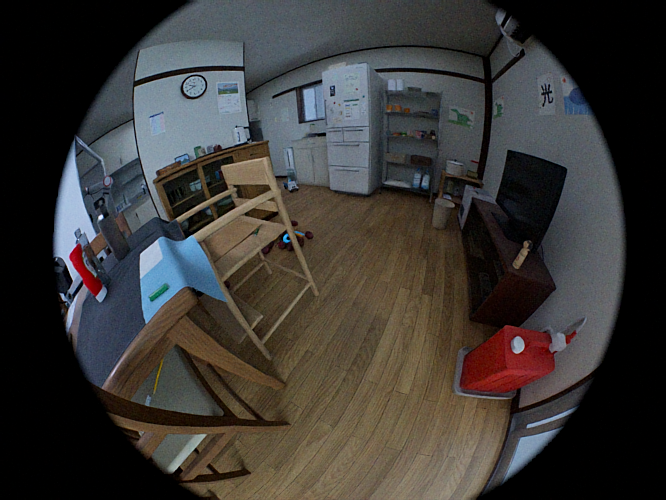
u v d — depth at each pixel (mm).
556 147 273
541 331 297
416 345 697
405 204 2051
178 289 164
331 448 338
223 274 441
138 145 524
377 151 2089
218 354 258
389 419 430
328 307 927
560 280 309
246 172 556
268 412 453
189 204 1210
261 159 479
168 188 957
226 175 628
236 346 705
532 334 302
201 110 929
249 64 1350
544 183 348
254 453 267
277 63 1585
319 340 764
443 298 901
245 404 356
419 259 1206
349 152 1946
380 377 594
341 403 509
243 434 335
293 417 449
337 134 1865
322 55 1553
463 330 706
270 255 1334
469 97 1209
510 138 835
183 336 183
